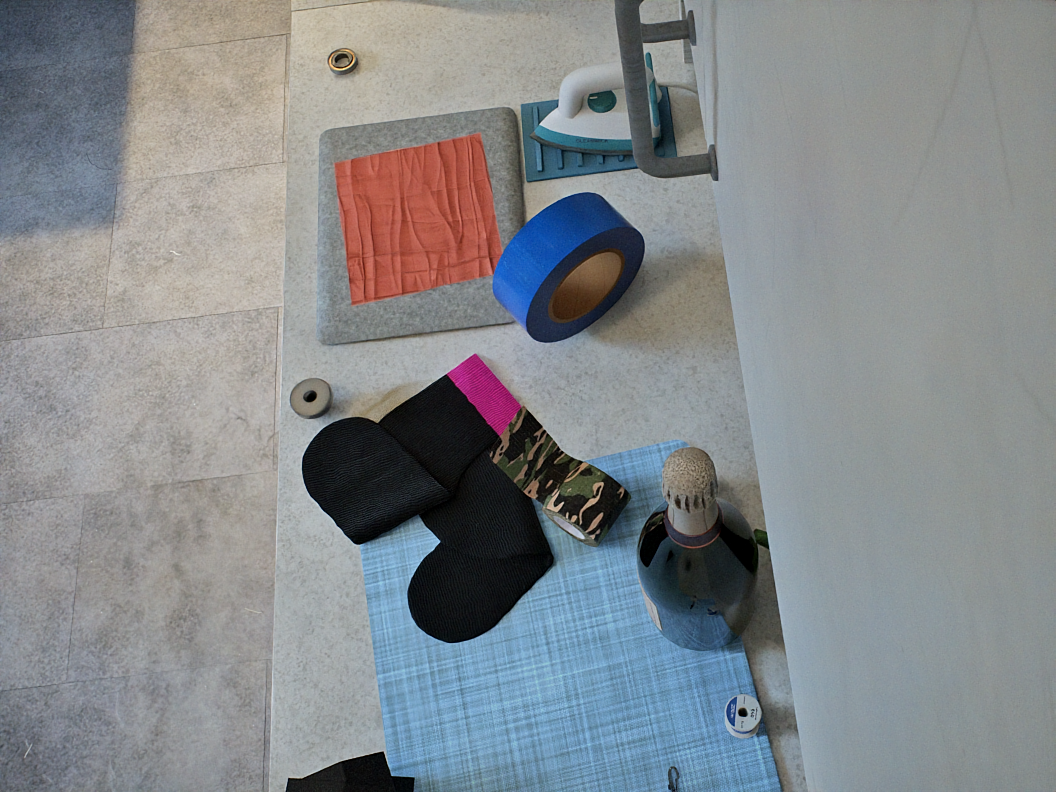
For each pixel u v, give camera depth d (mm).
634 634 923
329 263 1075
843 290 237
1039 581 129
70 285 1982
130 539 1782
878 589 240
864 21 184
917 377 178
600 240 942
